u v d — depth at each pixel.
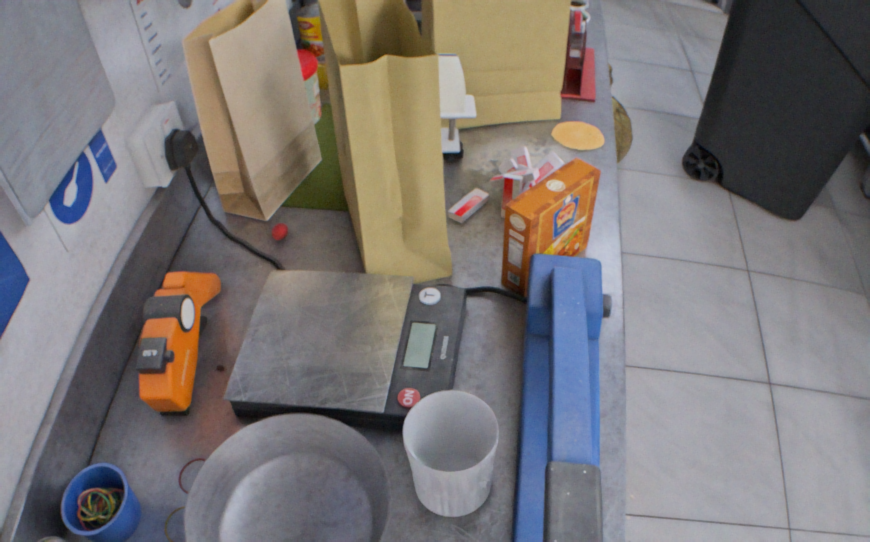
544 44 0.823
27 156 0.490
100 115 0.585
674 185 2.143
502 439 0.723
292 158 0.850
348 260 0.830
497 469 0.709
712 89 1.795
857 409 1.776
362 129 0.584
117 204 0.709
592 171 0.717
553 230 0.736
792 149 1.812
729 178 2.065
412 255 0.781
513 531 0.626
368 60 0.676
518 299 0.768
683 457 1.712
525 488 0.638
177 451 0.723
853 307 1.935
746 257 2.005
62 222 0.607
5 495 0.596
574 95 0.980
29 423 0.624
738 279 1.964
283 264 0.830
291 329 0.730
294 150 0.845
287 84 0.758
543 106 0.929
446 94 0.795
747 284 1.956
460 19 0.760
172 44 0.708
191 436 0.730
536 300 0.691
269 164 0.812
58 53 0.476
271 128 0.776
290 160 0.848
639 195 2.115
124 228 0.739
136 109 0.685
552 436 0.555
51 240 0.597
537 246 0.734
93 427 0.719
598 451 0.654
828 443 1.730
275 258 0.835
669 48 2.596
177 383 0.695
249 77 0.683
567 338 0.622
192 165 0.835
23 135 0.473
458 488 0.627
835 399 1.788
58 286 0.631
